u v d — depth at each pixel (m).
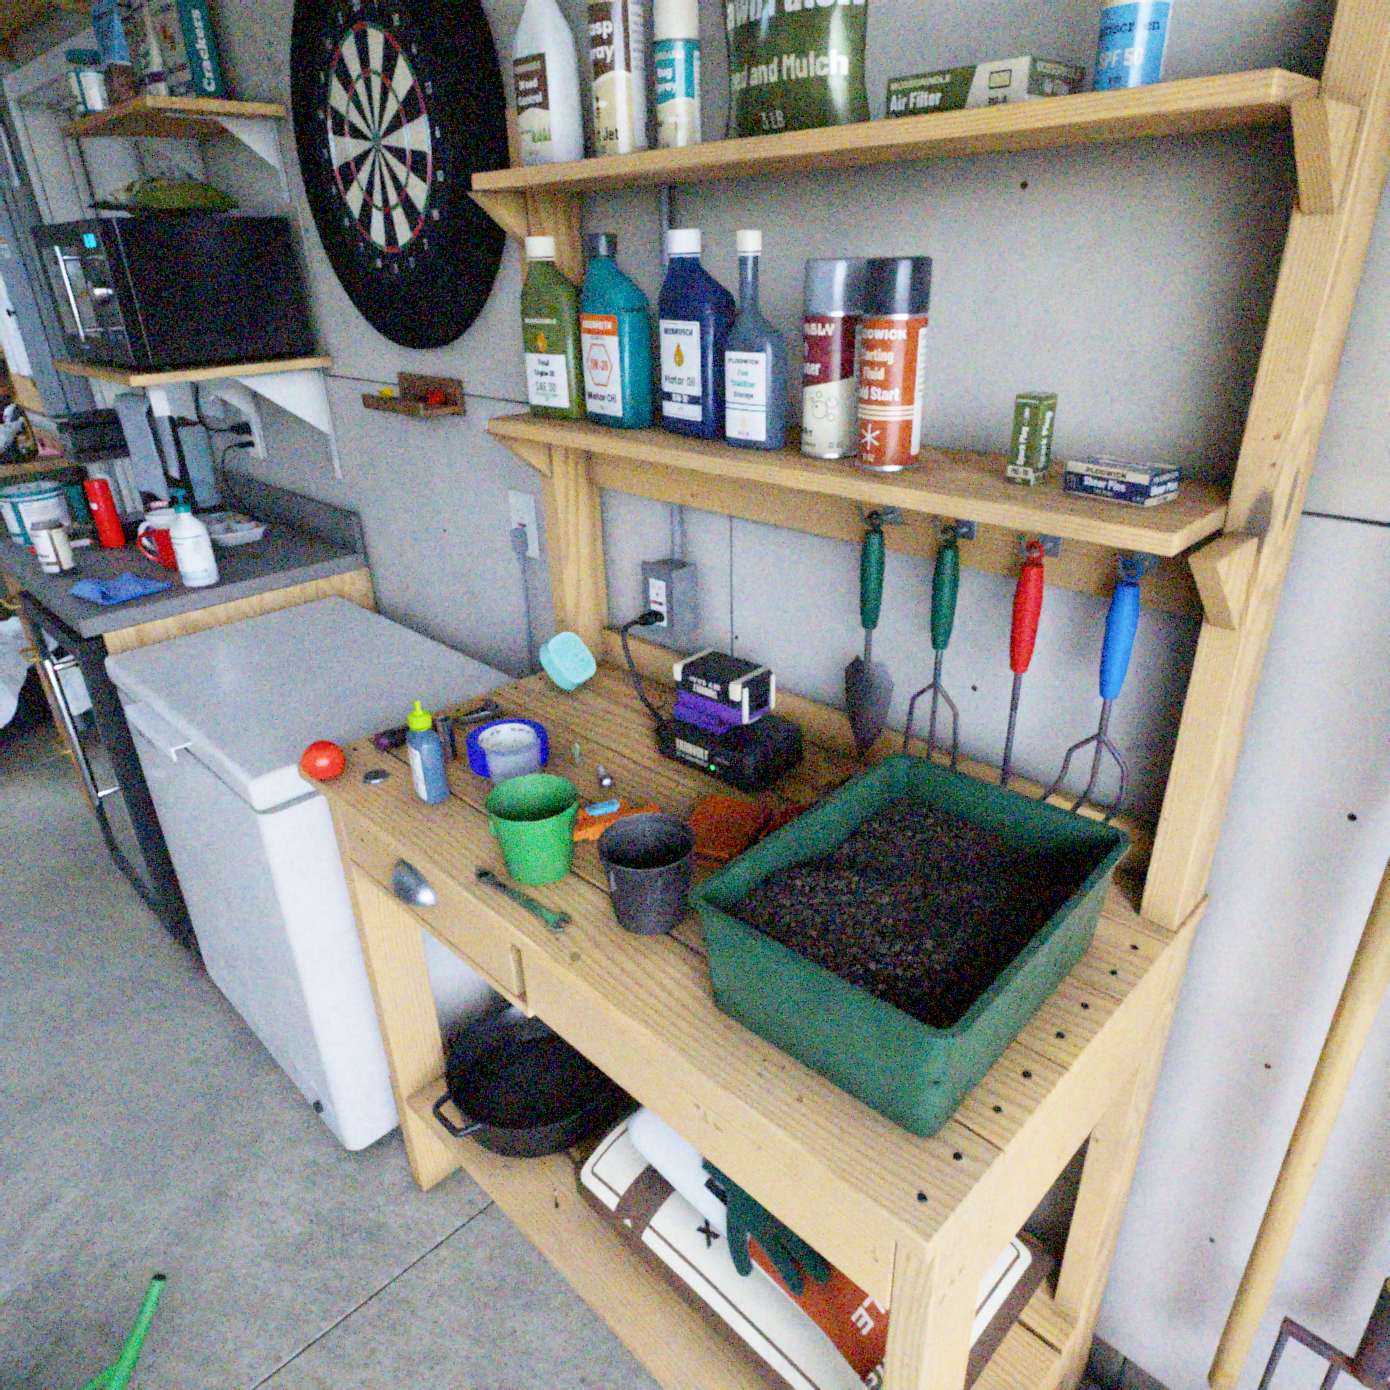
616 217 1.337
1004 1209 0.818
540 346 1.310
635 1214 1.318
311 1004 1.618
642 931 0.991
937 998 0.788
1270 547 0.809
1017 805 0.980
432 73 1.461
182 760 1.692
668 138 1.074
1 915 2.518
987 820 1.010
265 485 2.536
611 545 1.587
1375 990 0.866
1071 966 0.918
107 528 2.332
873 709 1.206
